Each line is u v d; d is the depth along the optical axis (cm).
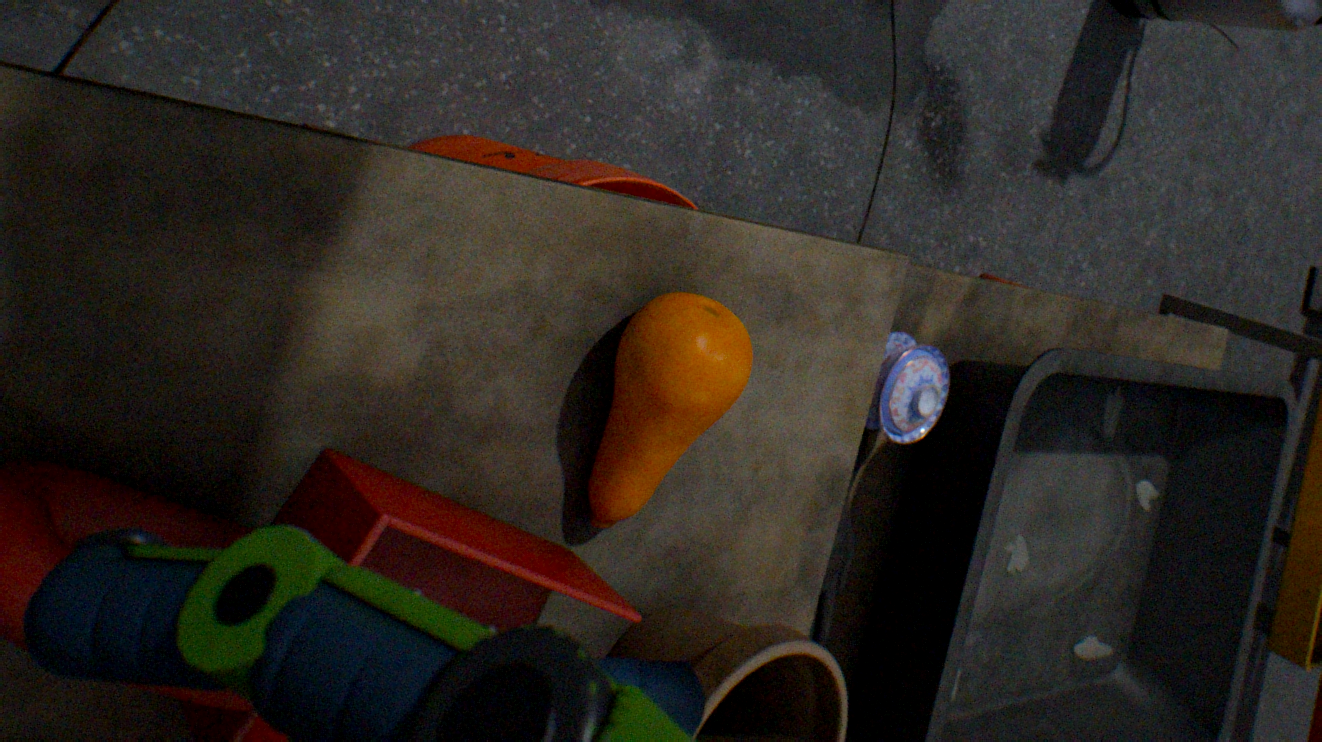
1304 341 223.8
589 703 11.2
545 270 51.8
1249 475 157.0
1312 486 212.0
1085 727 142.3
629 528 56.6
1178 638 156.2
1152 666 156.9
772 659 51.3
